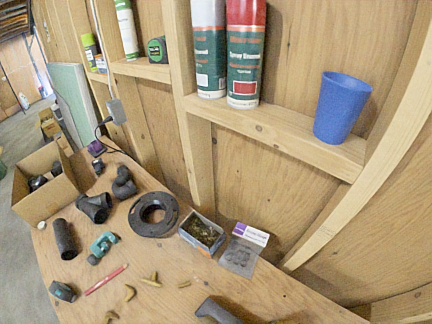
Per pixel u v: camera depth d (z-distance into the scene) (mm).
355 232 362
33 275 959
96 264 471
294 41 252
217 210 811
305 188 409
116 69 535
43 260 452
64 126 2745
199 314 342
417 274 262
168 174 978
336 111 207
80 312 353
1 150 2382
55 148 779
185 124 444
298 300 388
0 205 1447
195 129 471
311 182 388
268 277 447
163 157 893
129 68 474
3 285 819
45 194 543
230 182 614
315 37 226
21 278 913
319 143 248
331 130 229
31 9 1487
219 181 658
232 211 721
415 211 231
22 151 2312
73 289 400
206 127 505
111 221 593
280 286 424
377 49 174
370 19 157
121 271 459
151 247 526
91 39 665
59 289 345
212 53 302
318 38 224
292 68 282
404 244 271
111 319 354
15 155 2239
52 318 759
